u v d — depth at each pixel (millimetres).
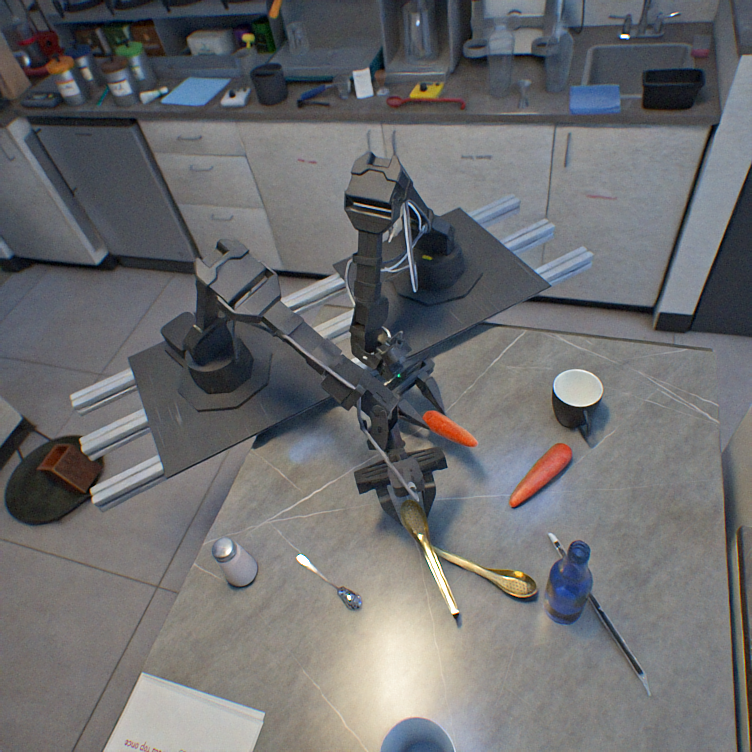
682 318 2319
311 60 2323
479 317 1290
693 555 949
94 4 2571
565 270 1358
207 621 1002
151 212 2802
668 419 1112
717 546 953
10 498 2341
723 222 1969
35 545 2205
